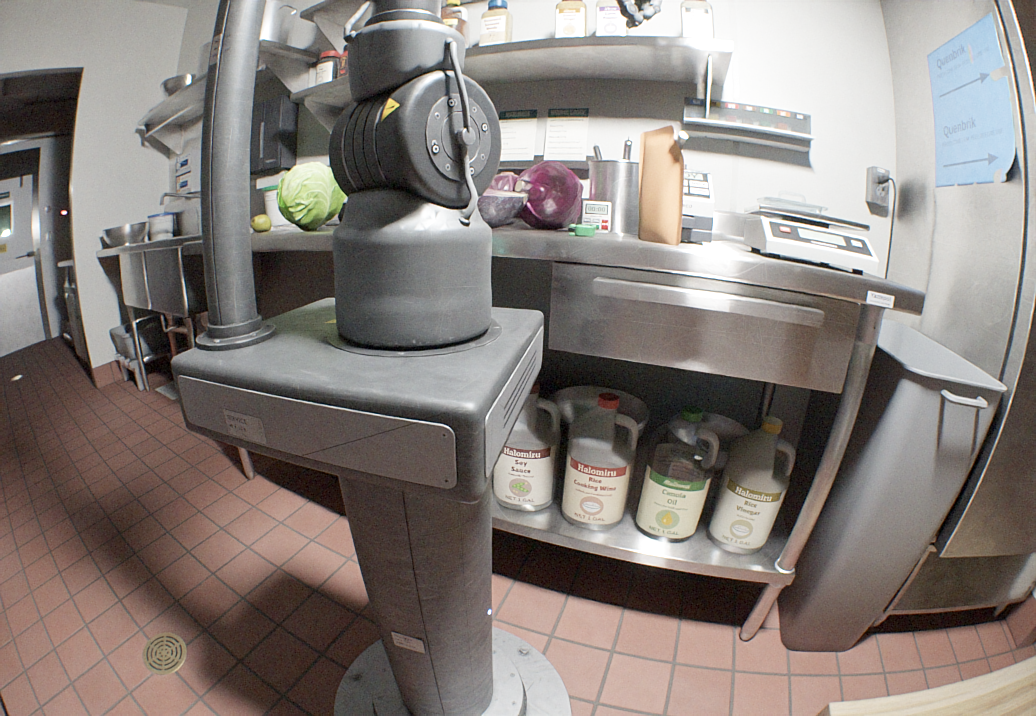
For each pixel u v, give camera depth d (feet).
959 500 1.726
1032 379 1.243
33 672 1.032
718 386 4.464
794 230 1.931
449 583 1.375
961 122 1.658
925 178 2.409
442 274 1.124
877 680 1.887
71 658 1.457
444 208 1.110
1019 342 1.307
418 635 1.440
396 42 0.906
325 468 1.002
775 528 2.825
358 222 1.089
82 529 2.882
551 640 2.875
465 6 4.095
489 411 0.947
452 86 1.009
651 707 2.228
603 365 4.896
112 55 4.528
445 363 1.088
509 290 5.046
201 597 2.718
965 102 1.522
